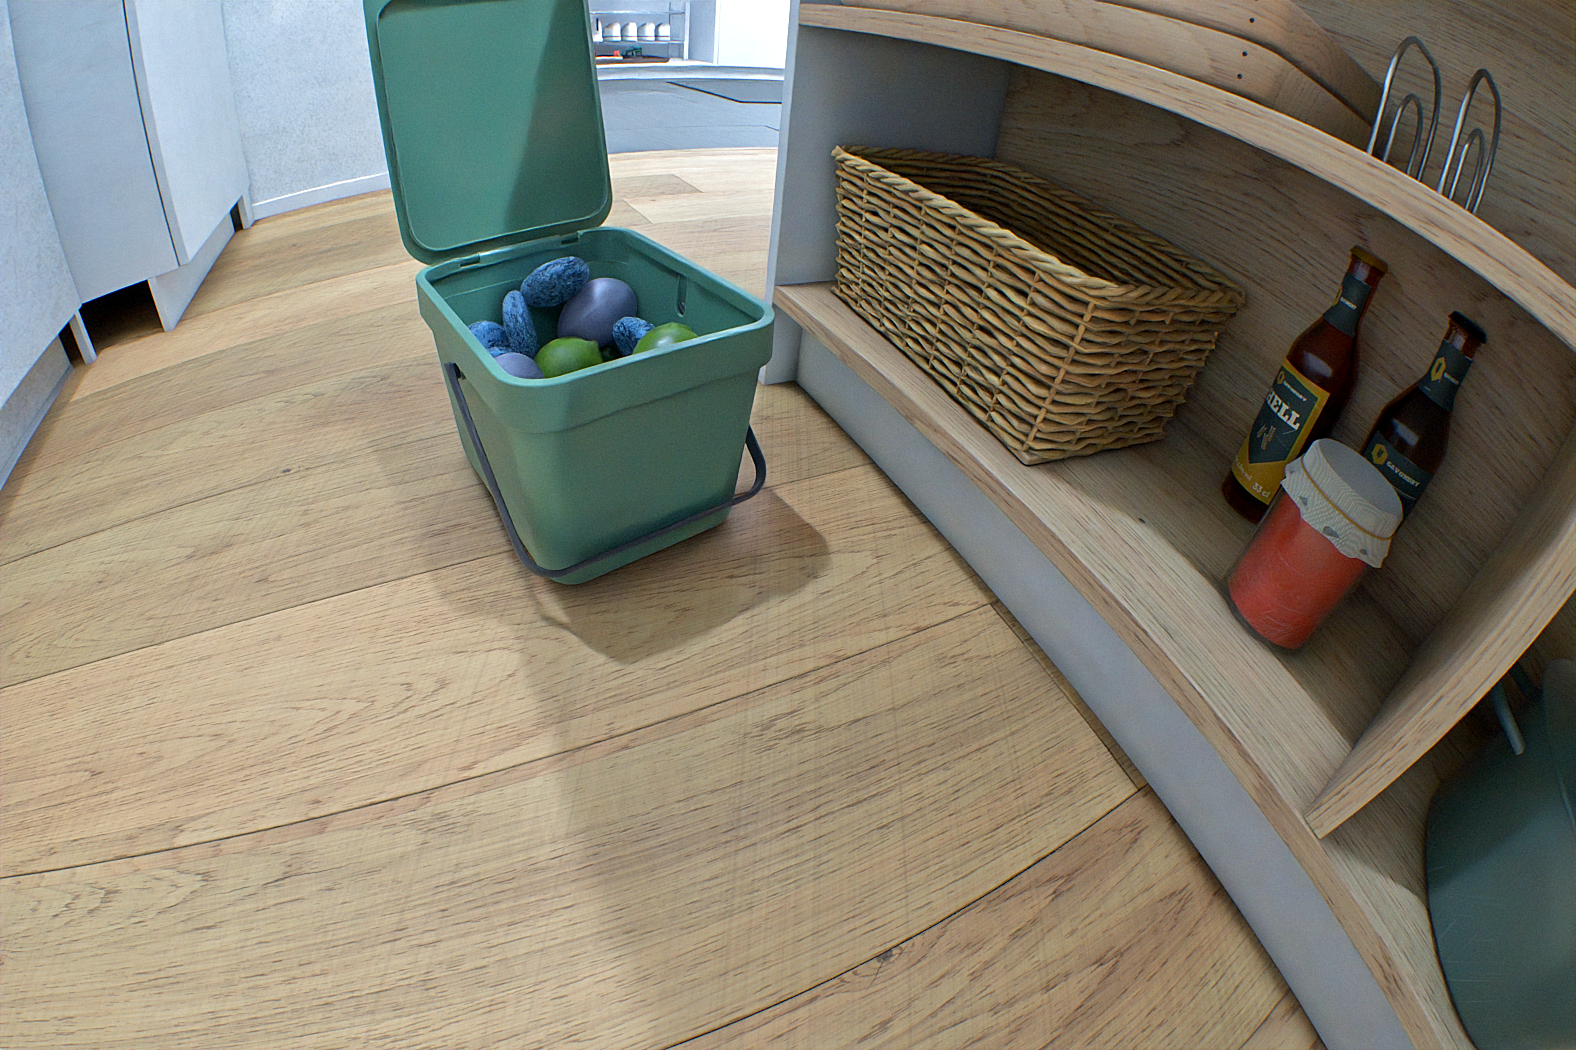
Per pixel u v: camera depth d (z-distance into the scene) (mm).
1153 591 364
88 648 436
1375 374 330
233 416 687
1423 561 317
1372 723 273
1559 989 81
